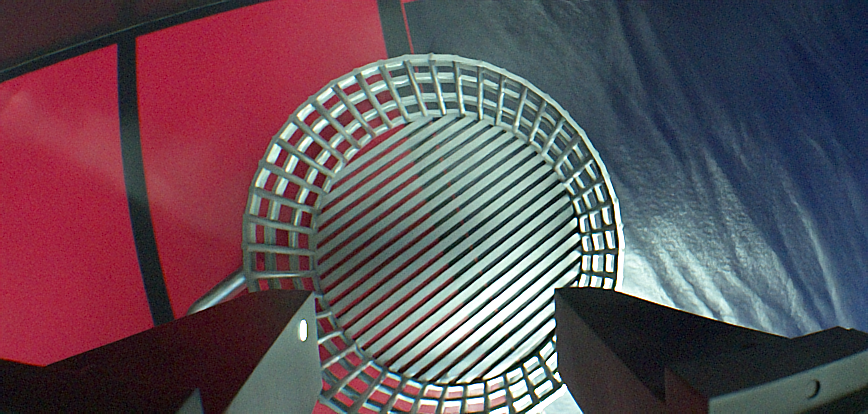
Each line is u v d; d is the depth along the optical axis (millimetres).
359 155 228
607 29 330
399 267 218
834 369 65
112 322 120
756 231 327
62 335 98
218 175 182
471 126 265
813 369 63
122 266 134
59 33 131
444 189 245
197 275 159
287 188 202
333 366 181
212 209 175
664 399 65
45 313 95
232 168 188
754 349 72
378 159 233
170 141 171
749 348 72
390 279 214
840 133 393
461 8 286
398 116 246
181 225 162
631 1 347
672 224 301
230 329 57
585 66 313
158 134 168
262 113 206
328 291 195
